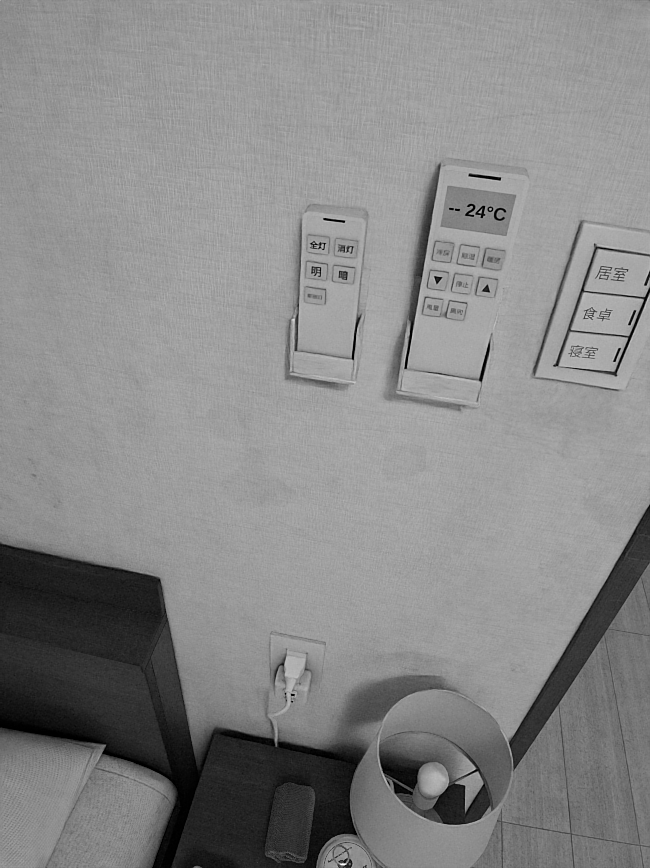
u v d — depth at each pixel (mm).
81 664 717
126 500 646
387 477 559
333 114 378
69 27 371
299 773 862
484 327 422
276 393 522
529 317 439
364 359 486
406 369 452
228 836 790
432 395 460
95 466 622
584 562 582
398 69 356
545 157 371
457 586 636
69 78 390
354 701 823
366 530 608
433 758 890
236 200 424
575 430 491
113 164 423
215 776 850
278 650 764
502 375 472
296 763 873
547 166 374
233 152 403
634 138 355
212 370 519
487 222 377
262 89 376
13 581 748
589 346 434
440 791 639
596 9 319
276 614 727
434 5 332
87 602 741
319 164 399
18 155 430
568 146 365
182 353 514
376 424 524
